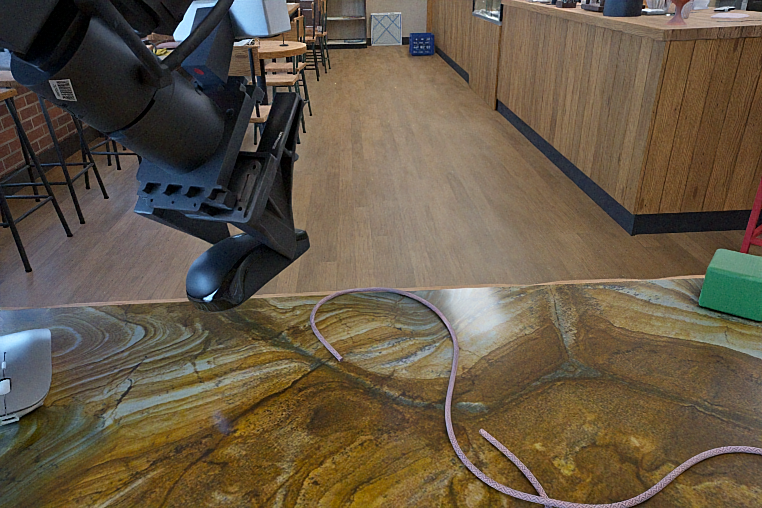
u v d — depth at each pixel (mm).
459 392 427
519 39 4456
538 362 457
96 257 2709
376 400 421
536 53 4065
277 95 407
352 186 3522
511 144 4270
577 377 440
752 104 2555
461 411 409
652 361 456
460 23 6759
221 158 376
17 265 2652
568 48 3474
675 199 2733
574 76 3397
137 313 535
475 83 5980
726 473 357
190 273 435
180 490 353
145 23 326
